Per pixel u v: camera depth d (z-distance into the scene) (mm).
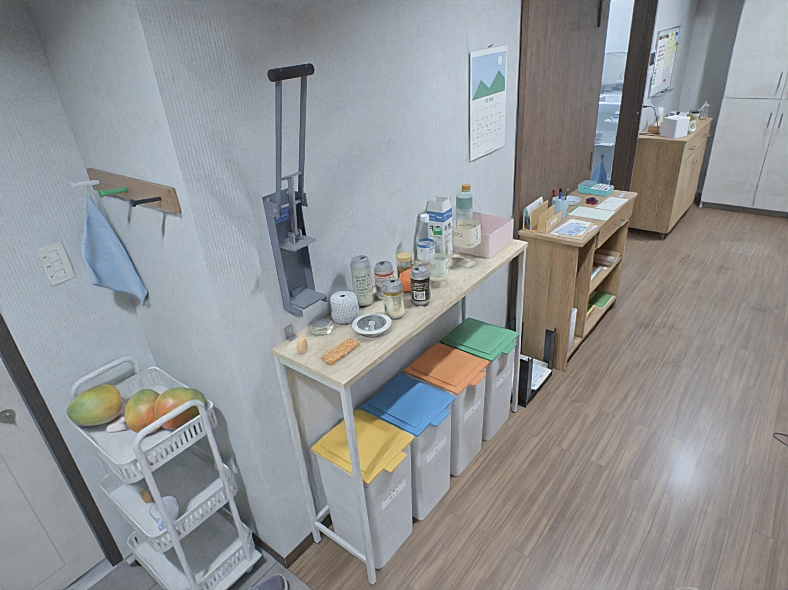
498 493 2126
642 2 3532
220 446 1811
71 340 1636
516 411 2541
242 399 1527
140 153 1290
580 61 2741
